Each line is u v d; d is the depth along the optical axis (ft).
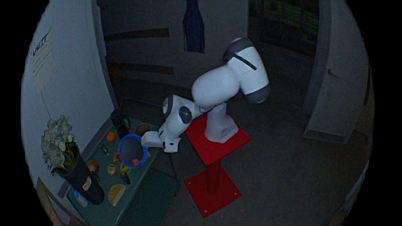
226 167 5.762
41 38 1.142
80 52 2.447
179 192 5.110
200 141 3.388
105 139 3.408
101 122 3.482
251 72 1.647
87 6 2.155
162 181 4.715
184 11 7.046
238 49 1.640
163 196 4.337
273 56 13.077
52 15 1.212
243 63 1.652
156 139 2.551
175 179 4.766
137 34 8.614
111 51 10.250
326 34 4.684
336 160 4.944
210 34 7.331
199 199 4.863
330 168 4.774
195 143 3.355
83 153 2.923
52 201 1.563
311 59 13.502
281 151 6.009
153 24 8.001
